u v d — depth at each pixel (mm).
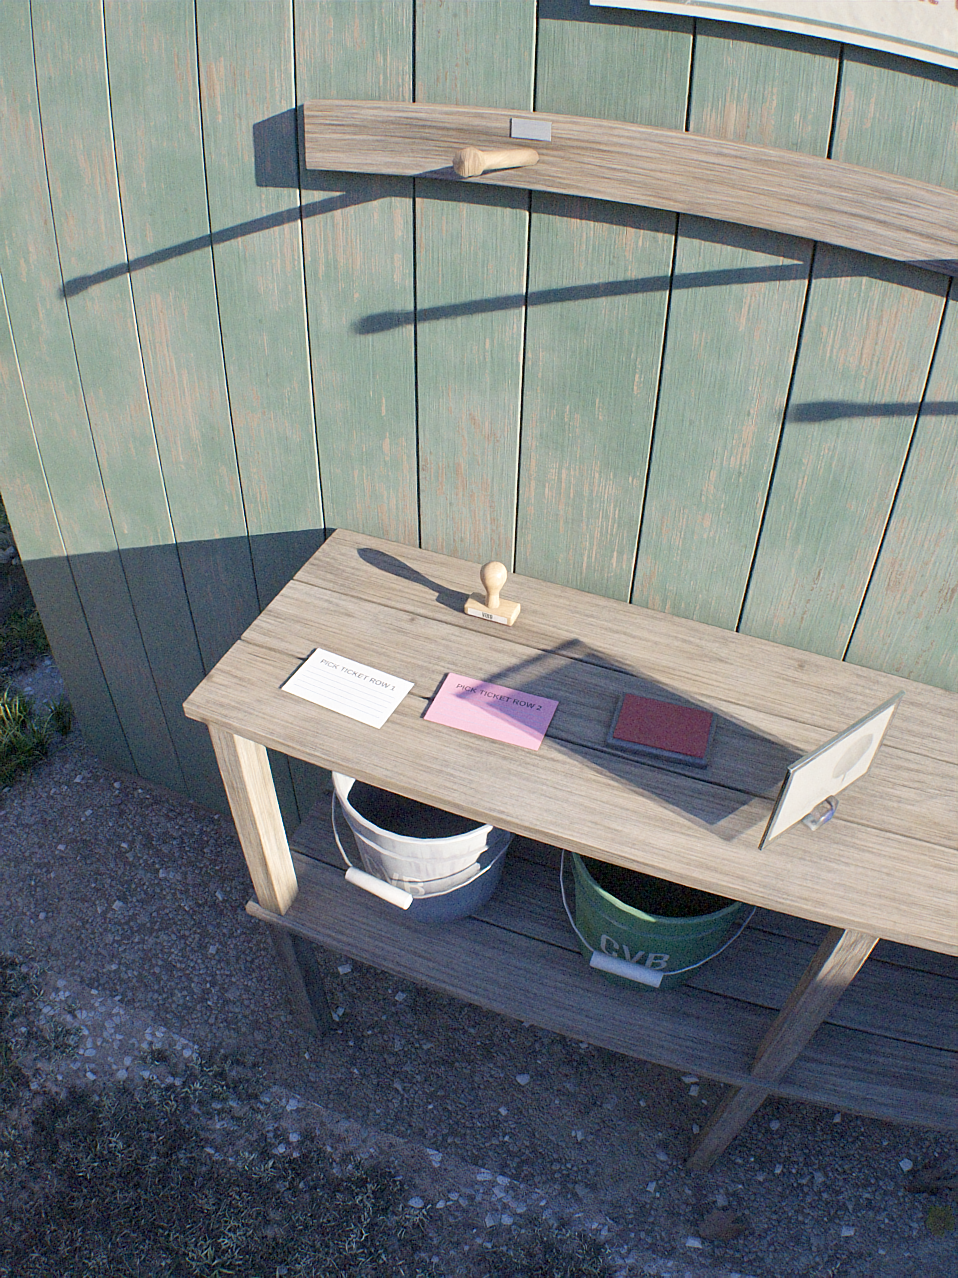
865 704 1045
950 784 949
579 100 823
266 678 1059
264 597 1439
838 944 869
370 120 888
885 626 1052
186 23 897
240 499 1331
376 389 1128
